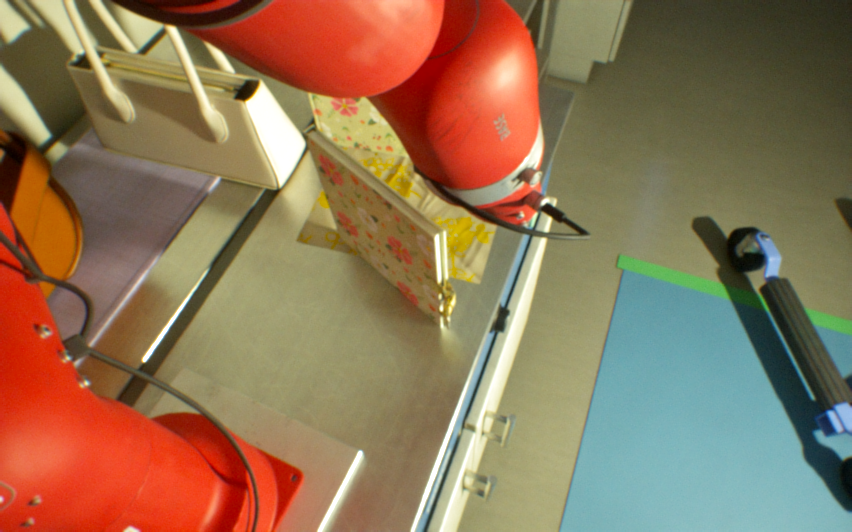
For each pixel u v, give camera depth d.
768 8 2.123
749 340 1.399
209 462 0.394
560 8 1.715
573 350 1.394
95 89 0.602
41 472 0.230
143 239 0.610
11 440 0.221
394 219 0.444
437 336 0.547
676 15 2.107
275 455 0.477
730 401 1.318
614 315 1.441
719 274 1.505
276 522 0.445
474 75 0.229
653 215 1.613
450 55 0.226
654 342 1.400
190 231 0.618
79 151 0.680
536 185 0.335
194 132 0.608
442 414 0.506
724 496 1.207
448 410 0.508
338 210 0.544
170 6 0.145
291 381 0.525
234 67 0.764
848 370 1.355
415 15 0.175
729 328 1.418
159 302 0.571
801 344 1.271
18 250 0.256
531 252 0.842
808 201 1.633
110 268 0.590
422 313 0.561
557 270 1.518
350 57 0.172
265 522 0.431
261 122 0.582
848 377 1.345
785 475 1.229
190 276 0.587
